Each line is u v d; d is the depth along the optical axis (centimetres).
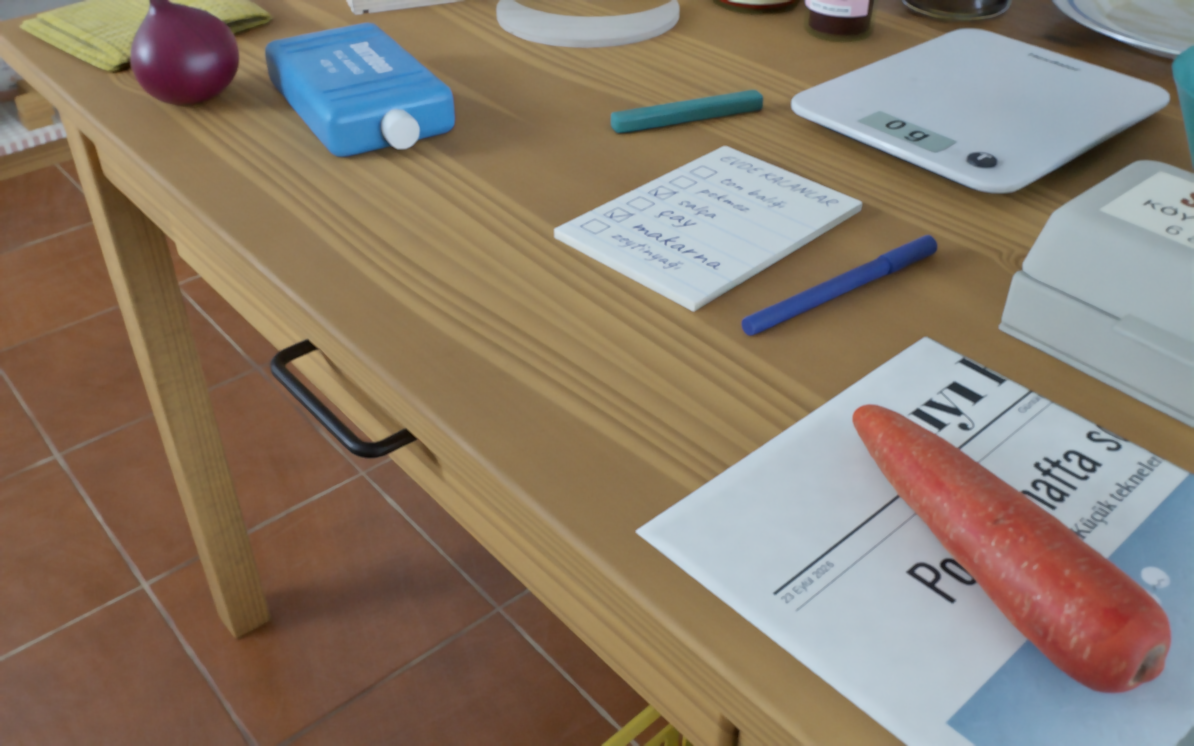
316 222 63.1
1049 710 36.3
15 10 243.9
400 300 56.5
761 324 53.5
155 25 72.5
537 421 48.7
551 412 49.2
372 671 129.3
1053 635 35.9
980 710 36.3
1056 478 45.3
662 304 56.1
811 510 44.0
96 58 82.0
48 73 81.6
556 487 45.3
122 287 102.8
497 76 80.2
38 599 138.4
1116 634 34.4
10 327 187.1
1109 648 34.4
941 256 59.6
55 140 234.7
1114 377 49.9
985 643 38.6
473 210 64.1
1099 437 47.4
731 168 66.8
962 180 63.5
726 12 90.8
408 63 73.4
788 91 77.7
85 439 163.4
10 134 230.8
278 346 72.9
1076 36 91.7
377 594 138.9
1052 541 37.5
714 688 38.7
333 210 64.2
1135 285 47.6
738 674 37.7
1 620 135.6
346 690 127.2
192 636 133.6
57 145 235.5
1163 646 35.0
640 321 54.8
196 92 74.1
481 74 80.5
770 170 66.6
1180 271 46.1
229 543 125.0
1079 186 66.0
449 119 71.4
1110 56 88.1
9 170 231.2
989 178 63.1
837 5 83.2
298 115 75.0
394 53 74.9
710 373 51.4
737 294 56.7
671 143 71.0
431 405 49.6
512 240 61.3
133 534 147.5
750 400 49.8
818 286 55.5
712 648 38.6
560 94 77.5
